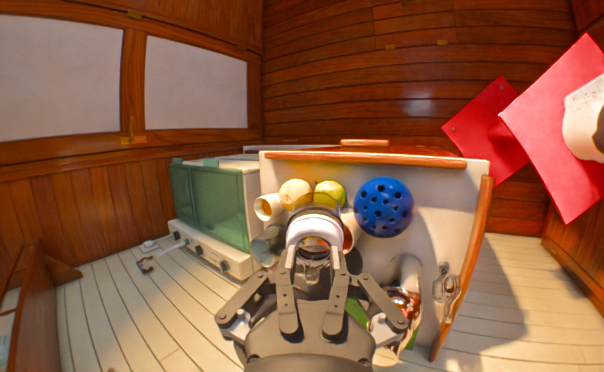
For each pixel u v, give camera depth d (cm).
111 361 29.2
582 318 25.5
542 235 66.3
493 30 71.6
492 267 63.2
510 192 82.8
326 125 137.3
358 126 125.7
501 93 77.0
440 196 33.8
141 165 89.6
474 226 29.4
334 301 12.8
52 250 52.2
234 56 132.7
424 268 37.0
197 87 113.4
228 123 138.1
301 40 134.8
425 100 101.3
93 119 67.3
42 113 47.6
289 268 17.1
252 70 149.2
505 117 34.5
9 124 36.4
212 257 71.8
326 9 119.7
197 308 54.3
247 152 138.5
